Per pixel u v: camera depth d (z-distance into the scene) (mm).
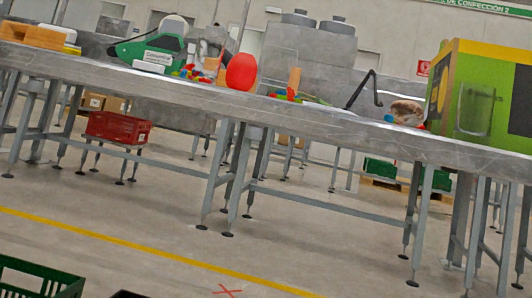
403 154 634
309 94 1341
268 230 3440
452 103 704
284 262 2829
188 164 5447
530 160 614
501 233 5300
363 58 9371
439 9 9331
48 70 722
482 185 2978
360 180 7204
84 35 1462
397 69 9190
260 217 3760
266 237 3257
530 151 674
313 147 9136
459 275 3341
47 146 4747
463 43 719
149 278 2211
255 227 3445
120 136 3902
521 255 3382
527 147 675
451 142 630
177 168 3513
